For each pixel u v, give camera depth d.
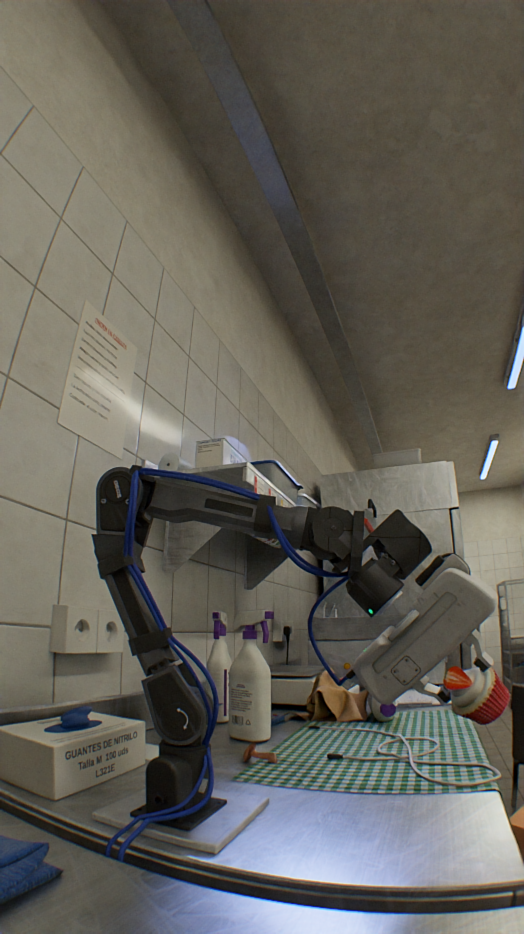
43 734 0.504
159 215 1.244
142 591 0.511
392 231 1.913
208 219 1.611
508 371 2.959
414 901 0.264
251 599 1.605
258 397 1.942
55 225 0.812
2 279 0.680
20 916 0.191
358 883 0.291
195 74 1.216
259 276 2.173
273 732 0.899
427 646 0.485
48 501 0.757
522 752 1.876
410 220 1.842
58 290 0.821
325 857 0.346
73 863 0.296
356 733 0.863
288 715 1.085
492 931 0.182
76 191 0.875
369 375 3.148
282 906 0.260
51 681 0.688
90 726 0.587
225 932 0.221
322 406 3.312
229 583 1.446
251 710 0.834
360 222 1.875
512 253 1.961
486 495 5.757
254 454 1.814
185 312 1.361
